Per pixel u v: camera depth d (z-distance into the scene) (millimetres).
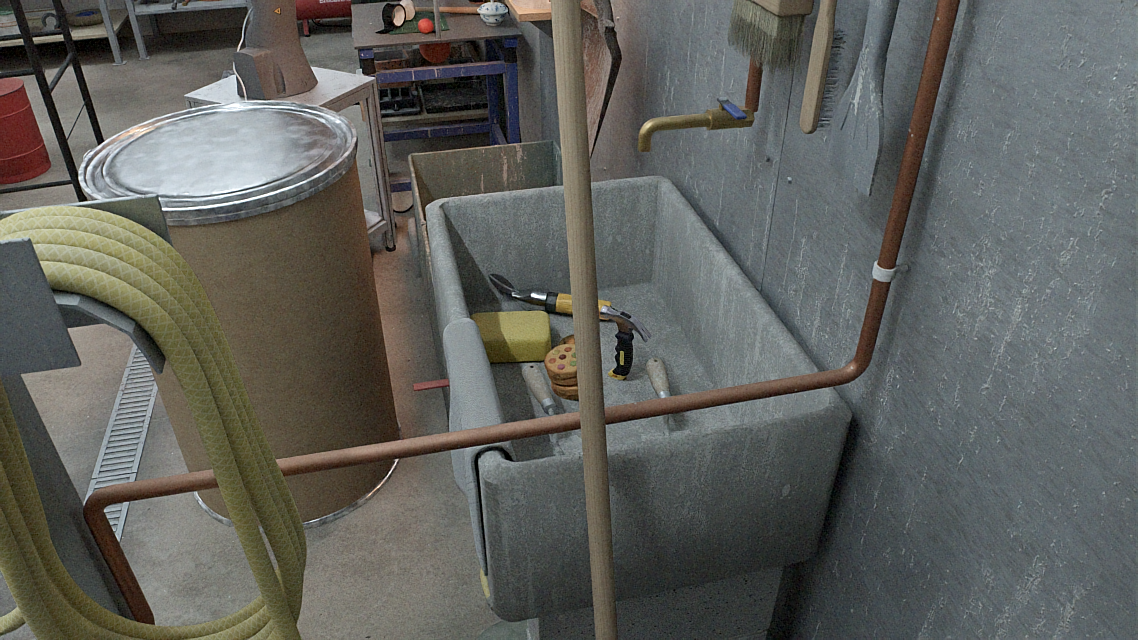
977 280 881
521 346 1609
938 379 972
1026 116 779
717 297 1496
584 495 1082
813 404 1186
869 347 1053
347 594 1901
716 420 1498
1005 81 799
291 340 1773
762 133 1340
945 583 1007
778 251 1343
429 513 2105
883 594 1157
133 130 1870
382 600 1888
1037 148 771
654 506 1127
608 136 2254
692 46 1580
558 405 1532
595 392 964
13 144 3639
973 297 891
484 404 1130
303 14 5471
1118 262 698
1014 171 805
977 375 901
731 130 1458
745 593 1324
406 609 1868
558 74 847
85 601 898
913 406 1029
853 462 1194
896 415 1069
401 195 3587
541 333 1617
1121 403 714
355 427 2014
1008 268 832
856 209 1098
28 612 782
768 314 1327
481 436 982
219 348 756
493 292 1789
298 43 2680
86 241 648
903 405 1051
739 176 1452
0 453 759
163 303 666
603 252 1800
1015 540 872
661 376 1471
